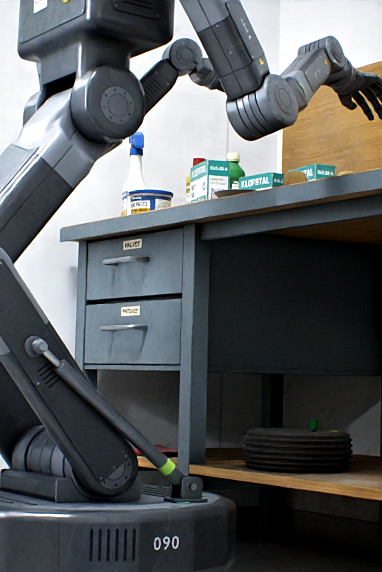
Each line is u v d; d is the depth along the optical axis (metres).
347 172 2.316
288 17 3.512
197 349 2.586
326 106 3.305
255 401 3.416
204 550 1.875
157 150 3.270
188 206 2.549
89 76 1.961
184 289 2.616
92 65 1.993
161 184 3.271
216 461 2.664
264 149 3.485
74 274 3.100
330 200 2.236
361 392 3.141
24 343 1.827
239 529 3.344
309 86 2.092
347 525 3.133
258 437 2.428
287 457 2.383
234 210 2.410
